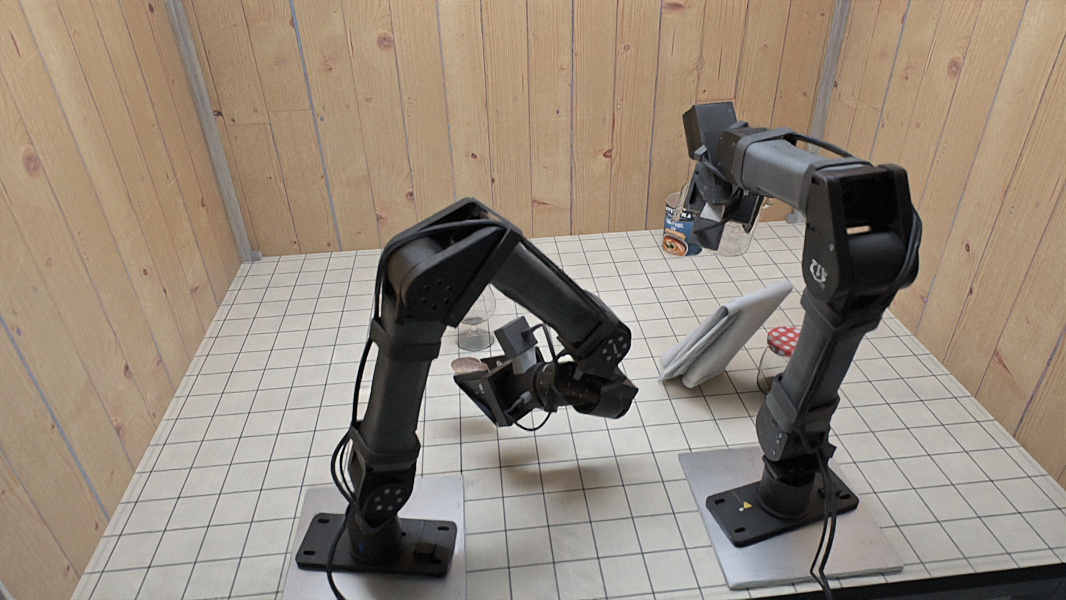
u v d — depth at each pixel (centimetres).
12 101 78.0
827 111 145.0
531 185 148.9
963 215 107.0
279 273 145.0
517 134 142.5
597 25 132.6
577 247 151.7
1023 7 92.6
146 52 111.8
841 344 71.4
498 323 127.7
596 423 104.7
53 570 78.9
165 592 81.9
